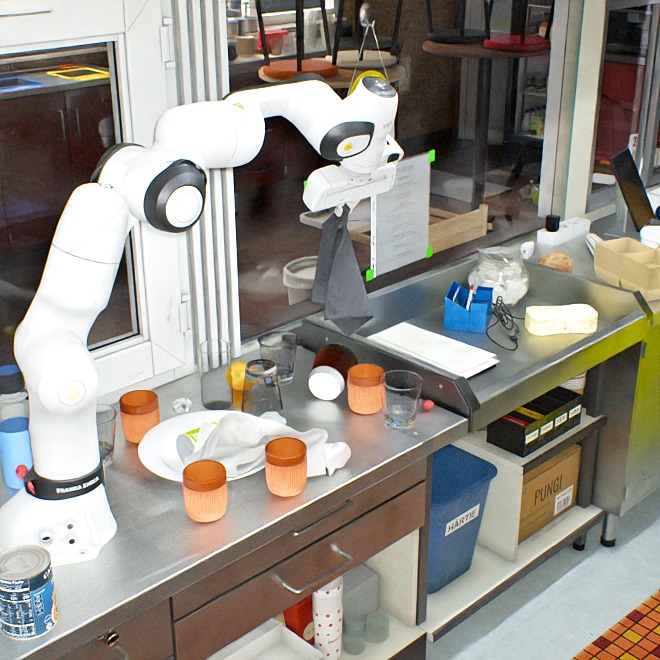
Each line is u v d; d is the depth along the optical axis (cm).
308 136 188.7
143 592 167.8
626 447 287.7
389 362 235.4
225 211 235.0
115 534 182.4
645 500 331.7
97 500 177.3
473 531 266.9
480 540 283.7
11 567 155.8
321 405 226.7
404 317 276.8
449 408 225.6
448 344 259.3
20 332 170.4
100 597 166.4
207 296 238.0
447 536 257.8
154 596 169.7
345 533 219.8
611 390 285.9
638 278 276.9
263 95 183.2
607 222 341.3
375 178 206.9
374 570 257.4
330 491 195.0
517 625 276.5
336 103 186.8
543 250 316.0
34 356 162.4
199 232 232.3
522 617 279.5
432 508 247.8
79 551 176.4
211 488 181.7
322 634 234.4
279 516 187.2
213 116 167.0
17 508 174.7
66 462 171.3
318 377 226.2
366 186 206.8
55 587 168.8
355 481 199.2
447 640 271.2
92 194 159.5
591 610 282.1
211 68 219.7
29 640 157.1
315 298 212.1
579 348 247.6
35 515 172.9
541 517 289.7
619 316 272.7
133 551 177.7
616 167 318.9
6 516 175.1
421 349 256.6
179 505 190.7
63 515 173.5
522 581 293.8
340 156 188.4
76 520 174.7
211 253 234.1
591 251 309.1
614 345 258.5
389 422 215.5
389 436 213.9
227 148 168.9
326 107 186.4
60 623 160.6
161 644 189.8
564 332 269.2
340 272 214.4
